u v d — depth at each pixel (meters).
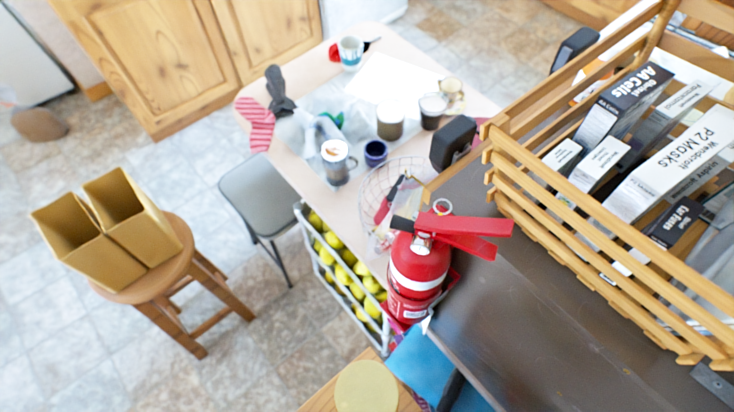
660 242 0.404
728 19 0.490
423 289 0.604
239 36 2.286
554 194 0.570
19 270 2.088
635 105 0.441
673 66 1.296
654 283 0.382
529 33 2.812
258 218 1.540
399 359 1.087
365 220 1.130
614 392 0.510
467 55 2.736
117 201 1.270
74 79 2.758
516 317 0.594
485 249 0.521
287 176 1.220
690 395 0.445
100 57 1.927
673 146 0.404
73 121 2.574
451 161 0.618
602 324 0.482
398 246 0.568
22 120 2.389
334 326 1.877
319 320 1.893
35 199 2.295
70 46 2.392
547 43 2.754
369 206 1.152
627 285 0.420
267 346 1.845
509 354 0.692
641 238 0.352
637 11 1.459
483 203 0.568
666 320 0.410
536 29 2.828
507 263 0.527
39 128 2.415
